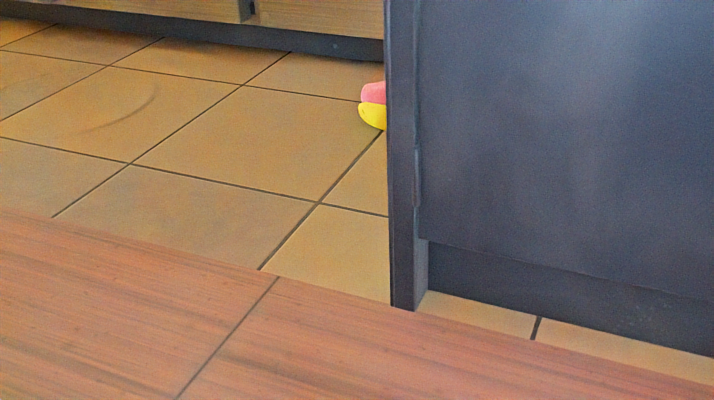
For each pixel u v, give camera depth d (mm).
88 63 1356
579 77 515
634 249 568
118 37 1485
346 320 695
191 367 648
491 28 523
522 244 610
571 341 657
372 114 1041
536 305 682
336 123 1082
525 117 548
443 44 545
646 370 622
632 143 524
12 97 1224
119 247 819
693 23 465
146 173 970
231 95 1193
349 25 1191
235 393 619
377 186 914
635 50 489
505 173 581
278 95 1185
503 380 619
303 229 836
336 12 1189
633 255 571
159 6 1337
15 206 908
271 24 1254
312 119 1098
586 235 580
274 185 927
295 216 861
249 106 1151
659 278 572
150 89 1230
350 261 778
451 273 705
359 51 1295
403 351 655
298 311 709
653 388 605
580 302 659
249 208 881
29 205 909
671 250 555
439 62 554
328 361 648
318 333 680
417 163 605
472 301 712
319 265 774
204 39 1428
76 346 678
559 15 498
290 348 664
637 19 478
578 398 598
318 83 1223
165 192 923
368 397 609
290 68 1290
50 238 841
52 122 1128
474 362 639
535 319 685
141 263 790
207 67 1312
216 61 1337
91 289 754
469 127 573
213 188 927
